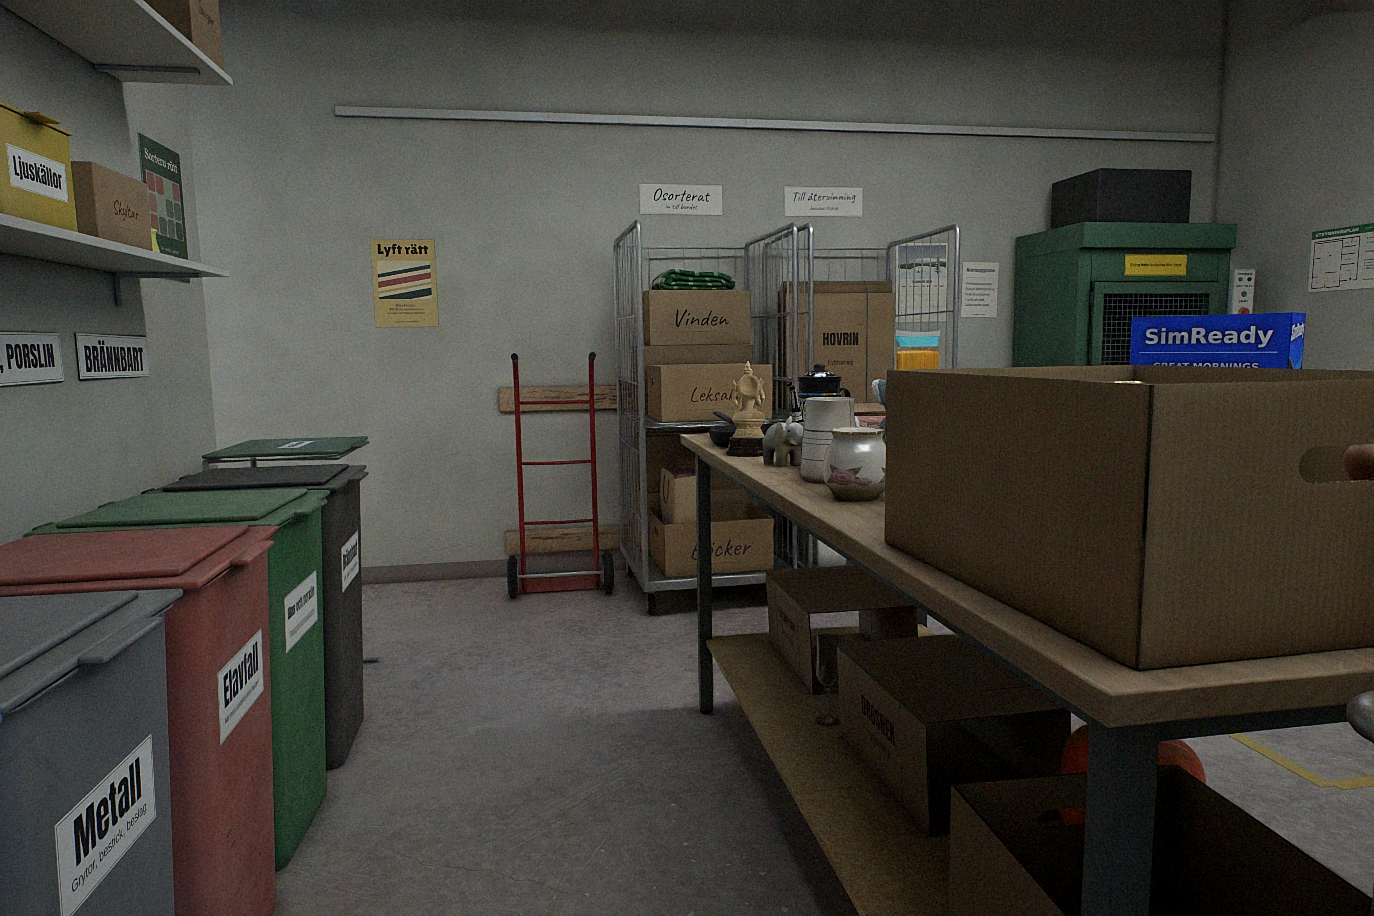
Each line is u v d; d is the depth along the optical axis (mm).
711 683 2767
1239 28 4732
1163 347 1315
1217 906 1320
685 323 4102
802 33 4422
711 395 3732
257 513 1883
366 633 3617
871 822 1686
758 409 3780
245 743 1642
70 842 1052
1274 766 2386
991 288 4766
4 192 1550
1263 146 4604
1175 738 750
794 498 1560
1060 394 807
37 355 2007
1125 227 4178
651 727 2686
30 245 1773
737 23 4359
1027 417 860
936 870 1529
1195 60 4817
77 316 2197
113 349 2368
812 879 1912
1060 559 816
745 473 1878
